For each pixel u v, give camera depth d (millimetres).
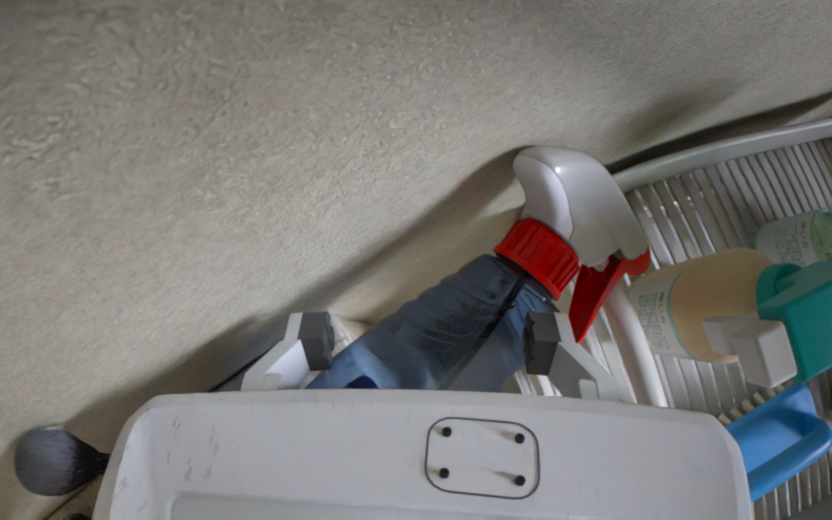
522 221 133
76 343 115
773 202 129
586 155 104
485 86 69
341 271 183
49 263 74
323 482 122
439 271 297
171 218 82
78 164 53
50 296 85
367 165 95
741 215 154
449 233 199
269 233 112
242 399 142
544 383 528
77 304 95
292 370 165
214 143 64
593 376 115
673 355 187
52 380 130
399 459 117
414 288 321
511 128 96
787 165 102
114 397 188
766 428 181
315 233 127
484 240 255
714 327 115
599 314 245
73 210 63
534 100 80
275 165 79
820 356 62
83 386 152
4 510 271
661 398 166
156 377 197
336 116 69
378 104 68
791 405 164
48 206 58
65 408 163
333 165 89
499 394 116
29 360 107
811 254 93
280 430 133
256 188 85
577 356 120
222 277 127
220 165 71
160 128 54
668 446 92
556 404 109
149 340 146
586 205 116
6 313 81
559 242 126
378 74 58
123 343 136
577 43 50
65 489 164
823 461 175
